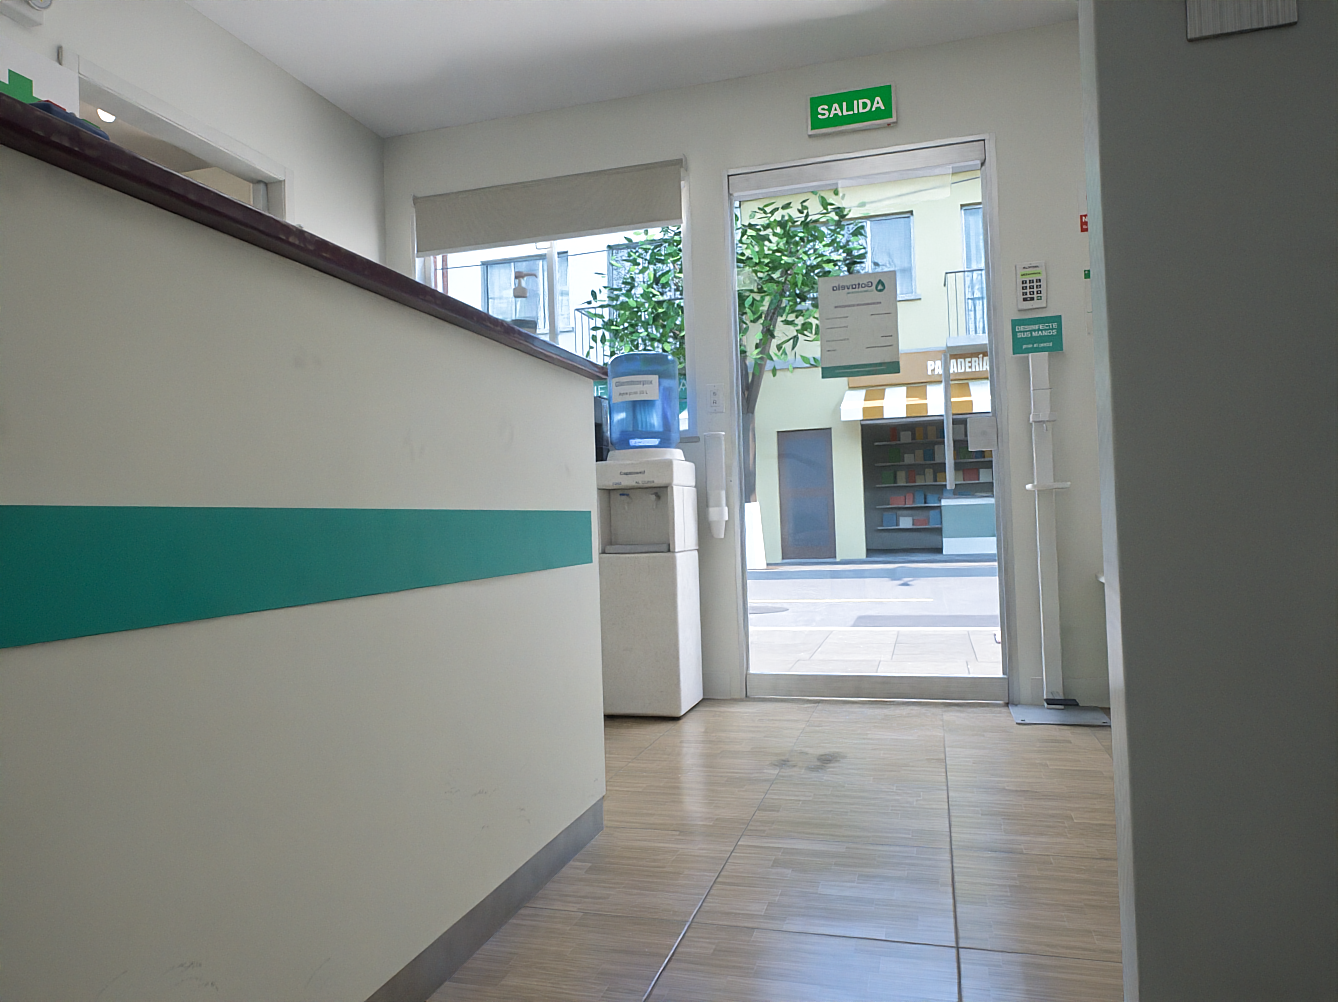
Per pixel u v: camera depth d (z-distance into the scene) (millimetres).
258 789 1032
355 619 1218
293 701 1094
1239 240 418
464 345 1537
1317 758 405
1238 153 418
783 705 3415
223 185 4321
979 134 3369
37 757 781
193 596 948
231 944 984
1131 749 426
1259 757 411
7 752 756
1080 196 3265
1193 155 424
